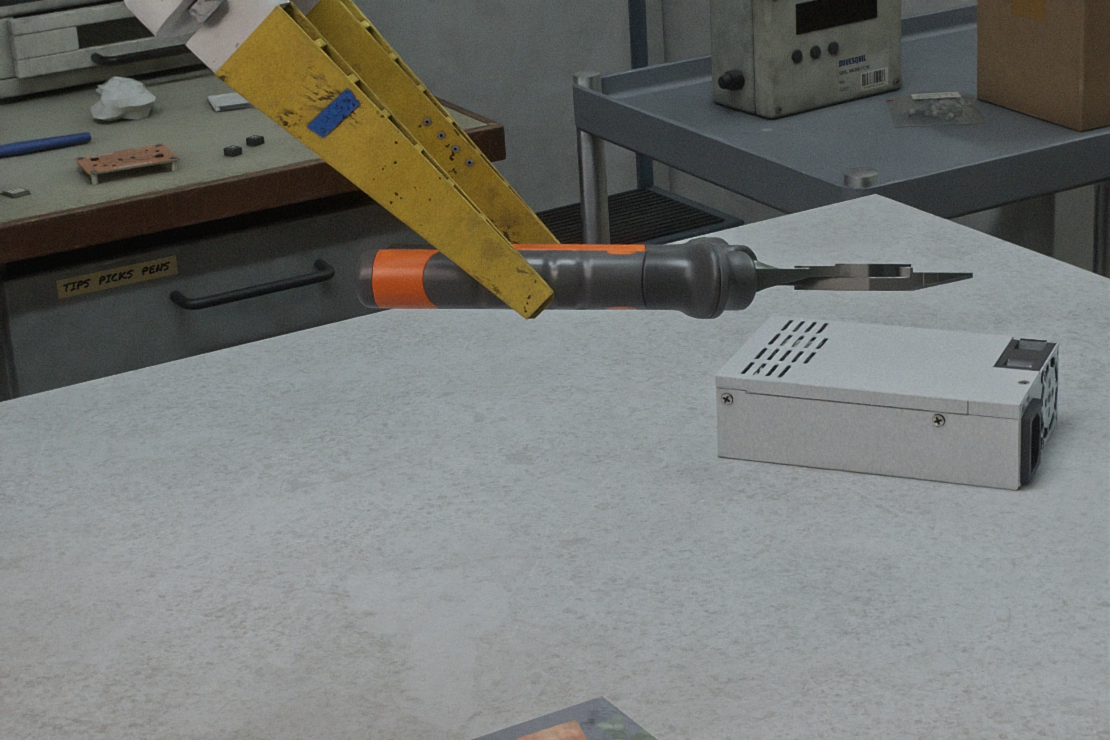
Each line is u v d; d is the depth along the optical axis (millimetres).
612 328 1225
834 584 930
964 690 843
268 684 880
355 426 1118
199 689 880
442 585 950
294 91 683
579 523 999
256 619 932
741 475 1036
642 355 1185
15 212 1967
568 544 980
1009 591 915
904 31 2222
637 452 1068
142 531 1019
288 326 2126
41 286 1999
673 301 716
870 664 866
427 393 1153
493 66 2973
